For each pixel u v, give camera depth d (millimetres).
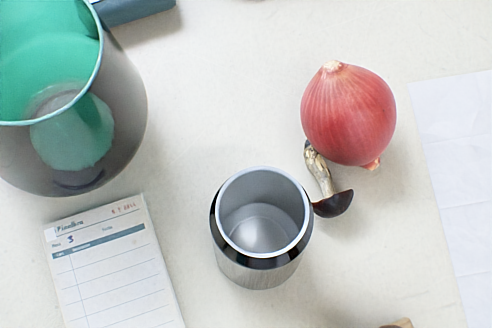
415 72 615
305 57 618
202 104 604
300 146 595
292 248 461
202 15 628
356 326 555
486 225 577
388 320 557
